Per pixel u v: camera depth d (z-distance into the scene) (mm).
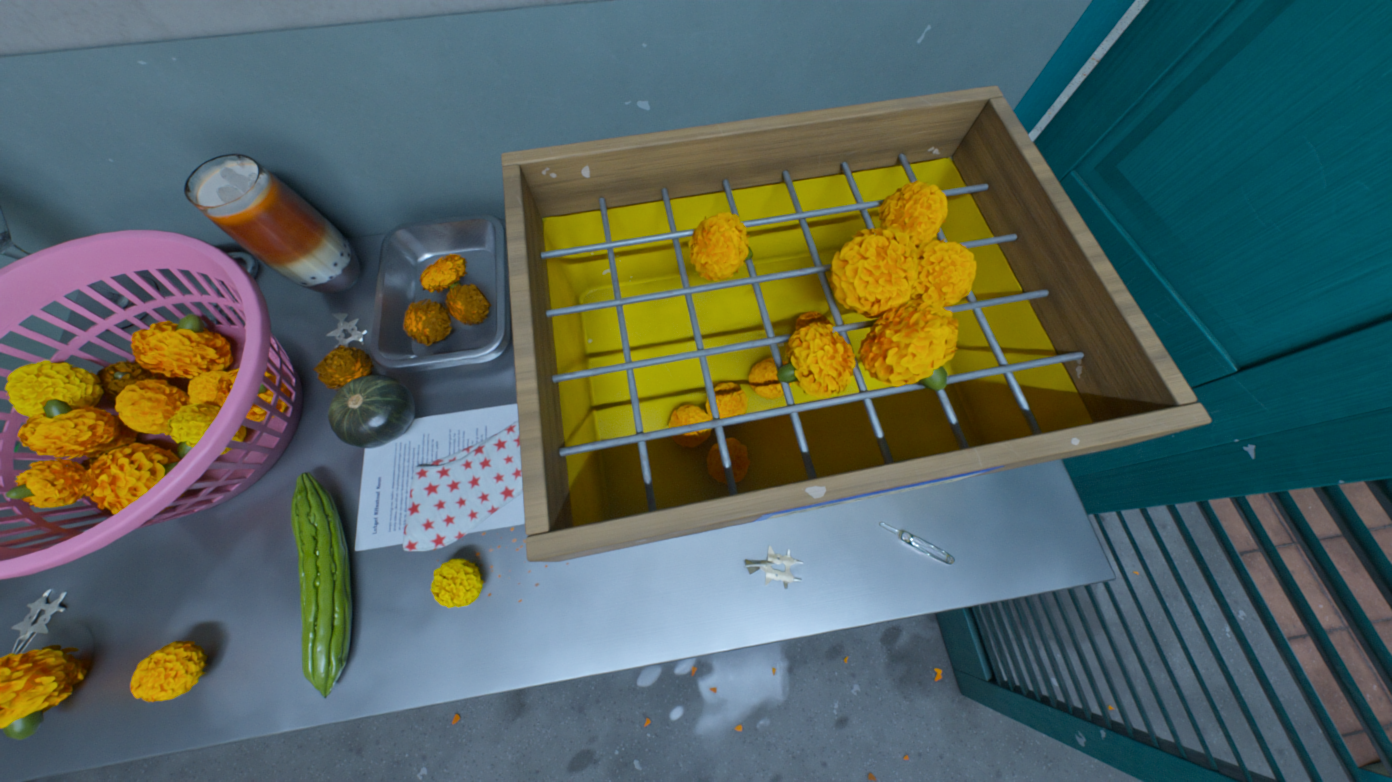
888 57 452
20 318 406
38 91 366
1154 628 1102
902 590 414
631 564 421
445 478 443
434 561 421
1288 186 384
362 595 410
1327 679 1065
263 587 412
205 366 453
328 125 427
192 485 360
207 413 425
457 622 403
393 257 510
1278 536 1181
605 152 353
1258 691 1056
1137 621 1107
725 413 425
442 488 439
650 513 253
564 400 352
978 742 1018
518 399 277
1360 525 393
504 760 1001
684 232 372
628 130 481
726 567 420
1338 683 437
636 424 319
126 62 357
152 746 369
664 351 486
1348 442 391
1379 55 325
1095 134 509
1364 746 1018
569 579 416
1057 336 353
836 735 1021
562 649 395
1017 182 363
